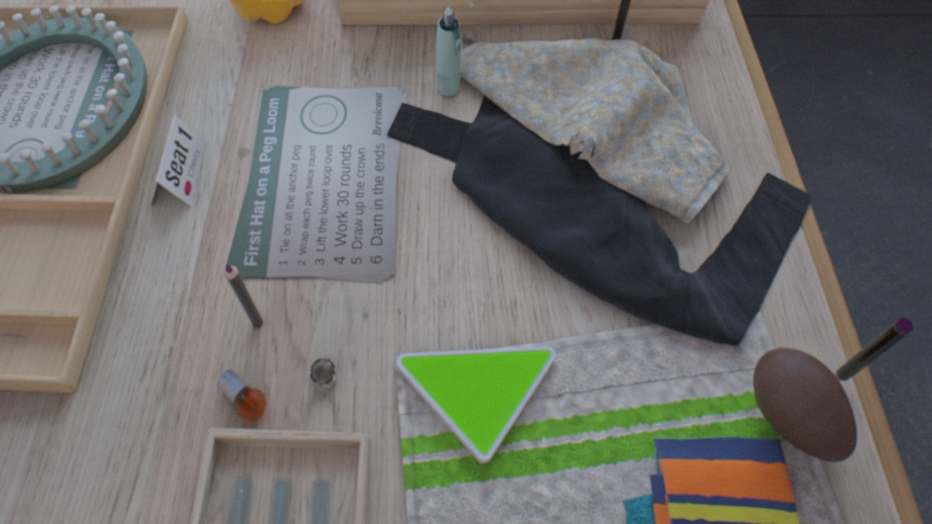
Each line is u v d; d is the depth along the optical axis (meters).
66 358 0.573
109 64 0.800
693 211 0.636
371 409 0.561
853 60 1.696
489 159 0.694
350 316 0.611
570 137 0.672
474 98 0.757
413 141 0.723
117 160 0.718
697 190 0.647
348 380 0.576
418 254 0.646
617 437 0.537
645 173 0.657
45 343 0.599
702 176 0.658
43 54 0.814
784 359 0.520
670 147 0.672
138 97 0.749
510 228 0.644
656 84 0.699
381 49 0.806
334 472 0.529
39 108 0.763
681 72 0.769
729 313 0.589
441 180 0.694
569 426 0.544
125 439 0.552
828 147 1.543
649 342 0.582
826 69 1.682
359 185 0.692
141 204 0.689
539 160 0.685
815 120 1.590
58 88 0.780
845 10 1.801
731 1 0.833
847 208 1.447
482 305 0.613
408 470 0.528
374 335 0.599
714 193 0.673
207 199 0.690
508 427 0.535
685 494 0.493
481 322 0.603
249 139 0.734
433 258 0.642
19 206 0.680
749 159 0.695
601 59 0.751
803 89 1.647
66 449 0.548
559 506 0.509
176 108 0.763
